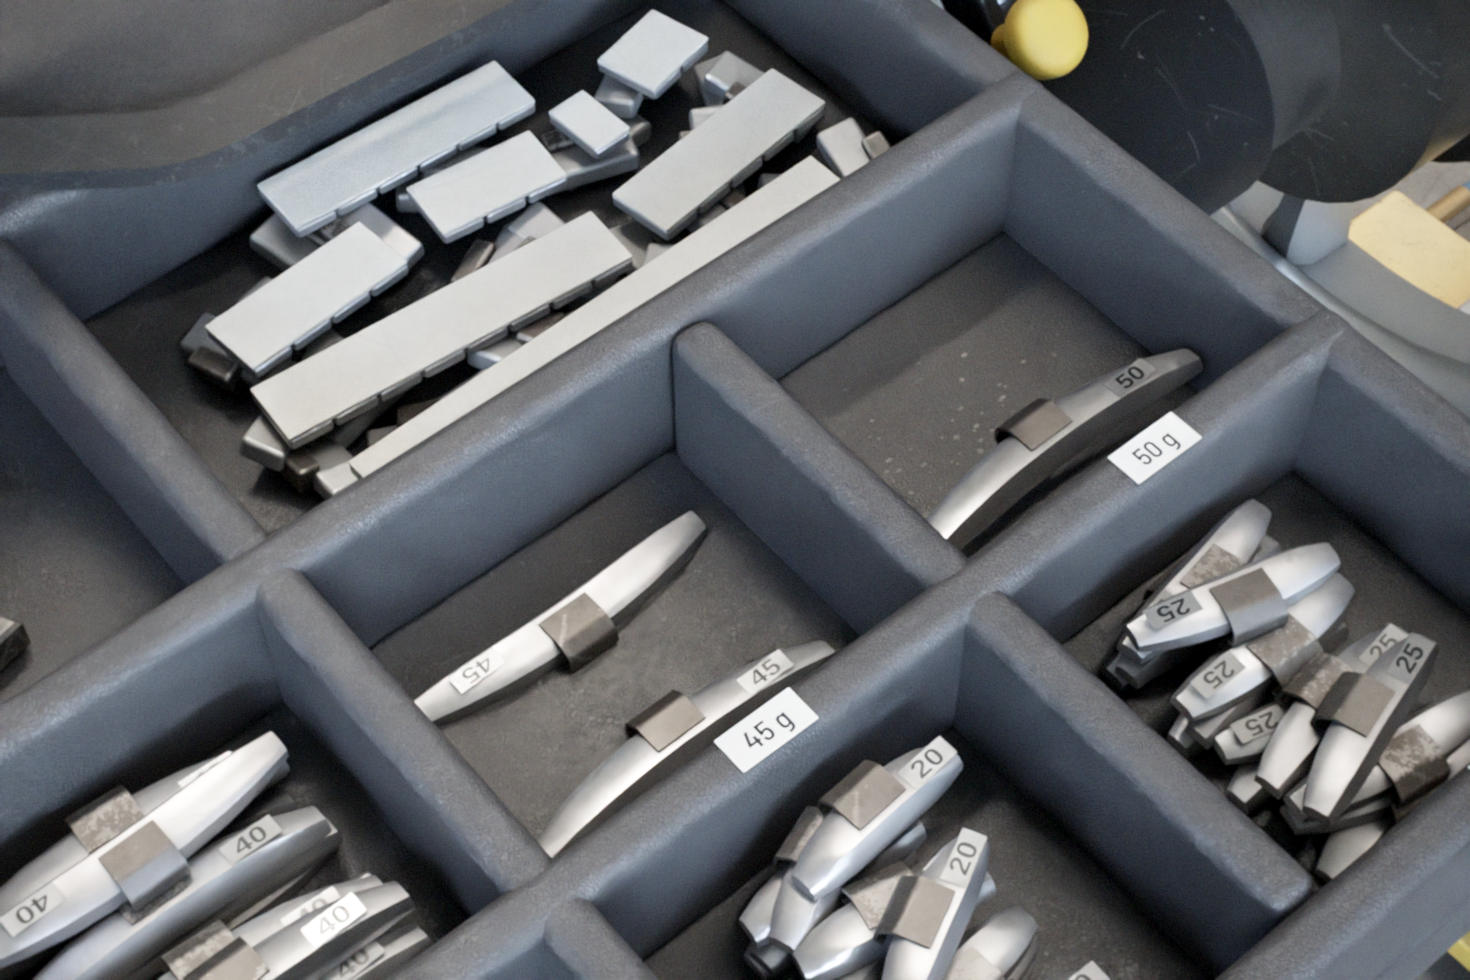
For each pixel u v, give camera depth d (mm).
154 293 594
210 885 476
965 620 484
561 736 519
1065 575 503
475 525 526
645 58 613
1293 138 799
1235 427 514
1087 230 570
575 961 440
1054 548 493
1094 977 448
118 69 576
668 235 580
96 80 574
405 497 503
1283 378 518
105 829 482
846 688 473
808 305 560
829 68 625
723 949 489
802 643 532
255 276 597
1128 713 470
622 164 606
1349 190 801
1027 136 569
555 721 521
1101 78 709
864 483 503
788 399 516
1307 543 547
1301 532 549
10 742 468
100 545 549
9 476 561
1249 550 523
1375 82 756
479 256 586
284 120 559
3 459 564
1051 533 494
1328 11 749
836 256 554
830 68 625
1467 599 529
